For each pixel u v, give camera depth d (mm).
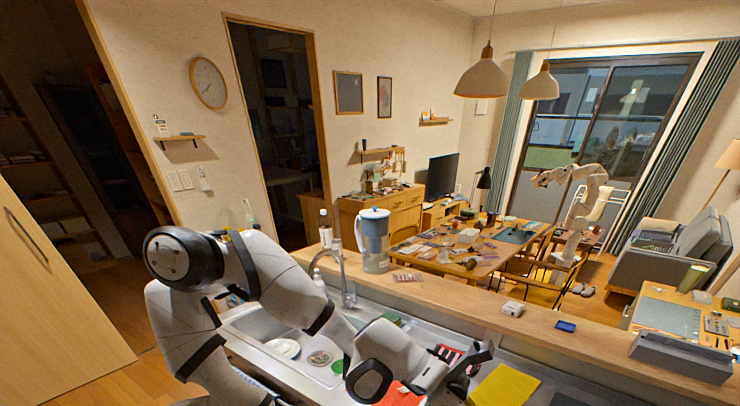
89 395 2249
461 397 604
